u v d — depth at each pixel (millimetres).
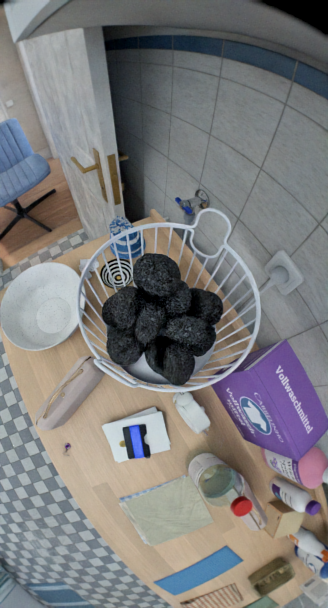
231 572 325
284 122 176
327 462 253
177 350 410
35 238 1814
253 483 433
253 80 147
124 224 552
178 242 616
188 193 545
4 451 1281
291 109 146
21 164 1438
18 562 931
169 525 409
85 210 1243
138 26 139
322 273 292
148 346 450
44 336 565
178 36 132
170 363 402
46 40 176
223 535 387
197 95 264
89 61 195
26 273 541
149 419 483
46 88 480
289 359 303
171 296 426
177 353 407
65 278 570
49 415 404
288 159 225
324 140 142
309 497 279
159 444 480
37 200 1897
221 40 97
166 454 478
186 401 430
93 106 326
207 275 579
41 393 535
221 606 246
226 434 483
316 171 193
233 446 472
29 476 1225
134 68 301
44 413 405
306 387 286
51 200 1968
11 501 1152
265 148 248
